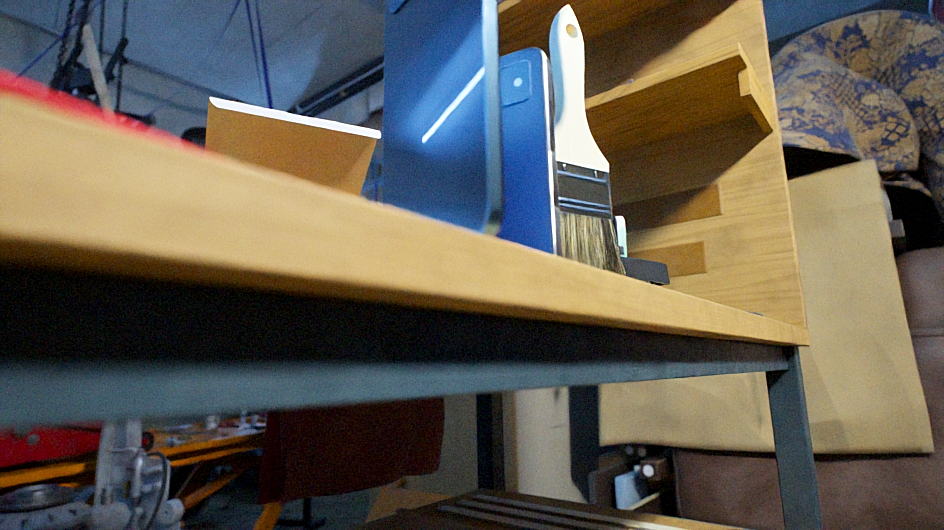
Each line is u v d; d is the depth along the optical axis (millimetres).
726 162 749
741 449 1334
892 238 1247
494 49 190
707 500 1388
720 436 1371
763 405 1327
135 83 3553
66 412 92
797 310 669
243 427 2515
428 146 212
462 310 177
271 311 125
